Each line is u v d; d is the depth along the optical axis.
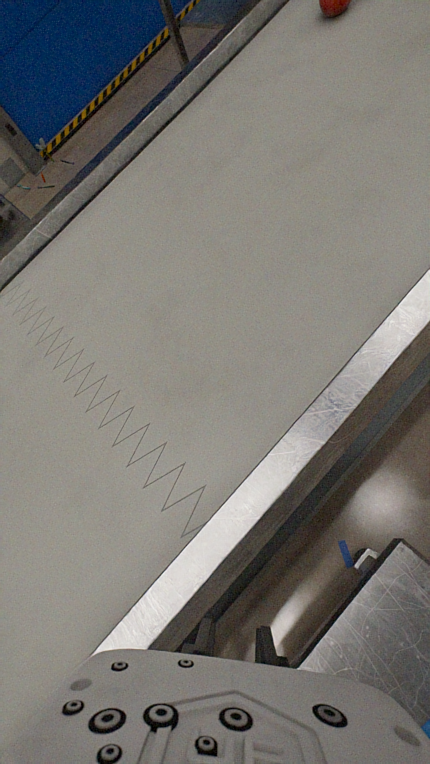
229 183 0.471
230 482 0.307
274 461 0.272
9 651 0.314
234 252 0.416
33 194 2.580
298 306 0.356
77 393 0.411
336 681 0.102
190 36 2.730
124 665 0.100
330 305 0.343
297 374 0.326
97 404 0.394
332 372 0.315
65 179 2.504
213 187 0.479
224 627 1.044
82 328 0.454
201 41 2.634
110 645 0.258
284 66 0.538
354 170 0.404
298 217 0.404
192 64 0.579
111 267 0.484
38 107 2.519
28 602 0.326
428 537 0.963
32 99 2.474
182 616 0.265
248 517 0.261
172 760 0.069
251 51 0.589
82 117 2.712
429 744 0.084
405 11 0.487
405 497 1.019
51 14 2.314
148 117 0.564
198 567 0.259
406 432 1.087
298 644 0.967
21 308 0.519
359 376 0.275
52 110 2.581
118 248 0.496
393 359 0.272
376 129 0.418
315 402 0.279
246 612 1.040
